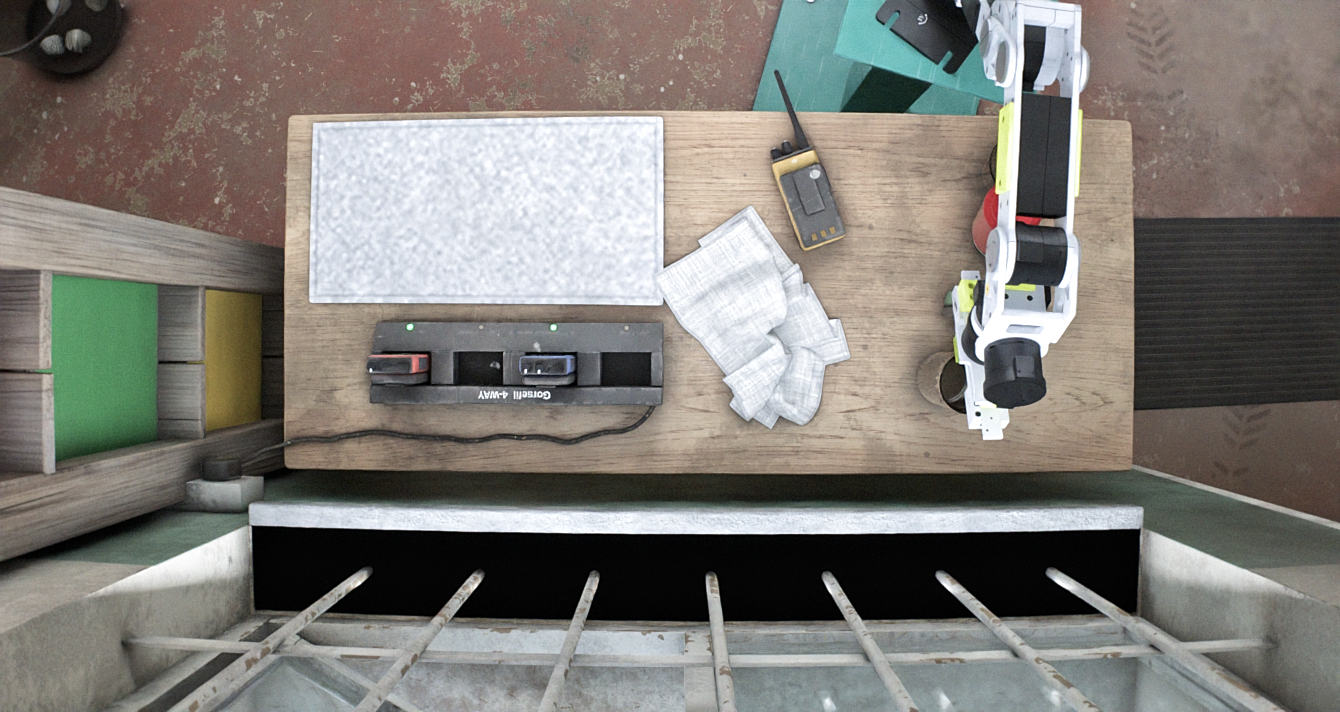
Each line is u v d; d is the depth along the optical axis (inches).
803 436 58.87
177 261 52.66
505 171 58.71
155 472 50.18
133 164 89.58
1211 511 54.53
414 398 56.71
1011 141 43.01
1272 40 89.58
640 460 58.87
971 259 58.87
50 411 40.88
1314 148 89.58
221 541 47.15
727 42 89.58
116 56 89.58
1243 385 89.37
